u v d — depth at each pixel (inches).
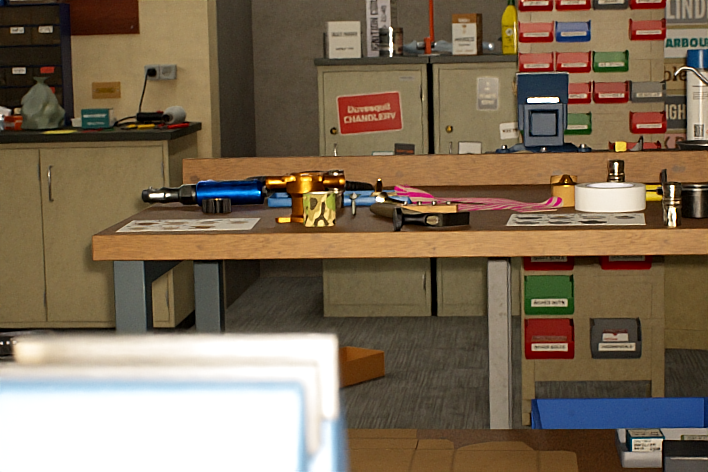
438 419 201.91
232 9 294.10
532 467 113.22
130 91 273.73
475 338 253.39
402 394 216.12
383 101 269.91
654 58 197.15
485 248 97.80
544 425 148.37
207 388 22.15
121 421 21.94
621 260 194.17
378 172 125.69
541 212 106.36
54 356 25.19
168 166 251.03
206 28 271.13
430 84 278.90
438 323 266.91
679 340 241.45
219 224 103.87
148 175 251.49
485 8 310.51
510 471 112.36
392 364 235.45
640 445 115.81
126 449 21.77
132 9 271.61
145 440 21.79
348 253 98.66
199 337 24.97
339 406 25.27
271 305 288.21
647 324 201.25
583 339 202.56
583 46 198.10
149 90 273.39
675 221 97.55
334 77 270.23
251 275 311.47
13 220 254.53
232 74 293.44
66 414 22.06
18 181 253.67
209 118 272.97
